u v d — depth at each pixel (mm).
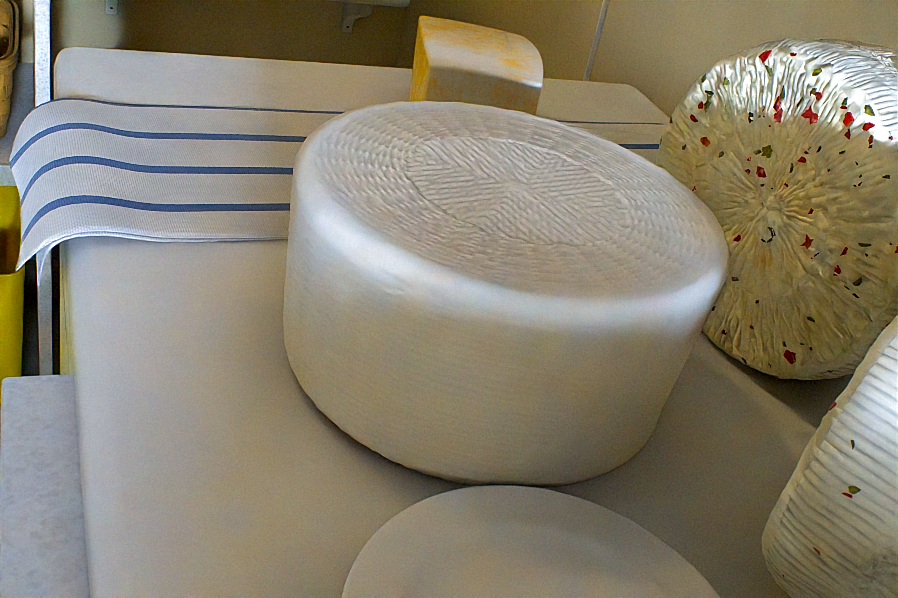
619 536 440
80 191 601
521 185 494
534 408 433
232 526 420
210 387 490
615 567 429
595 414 447
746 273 580
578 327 409
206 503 427
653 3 1105
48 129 666
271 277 580
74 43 1662
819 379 561
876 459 349
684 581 425
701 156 602
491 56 738
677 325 437
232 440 462
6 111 1395
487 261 422
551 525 438
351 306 435
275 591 396
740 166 575
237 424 472
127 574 390
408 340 424
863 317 516
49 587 402
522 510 442
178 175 652
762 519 491
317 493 446
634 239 469
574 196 496
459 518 430
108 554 398
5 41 1546
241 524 422
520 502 445
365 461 469
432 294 407
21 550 414
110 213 587
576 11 1260
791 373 561
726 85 576
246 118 744
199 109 742
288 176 682
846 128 511
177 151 679
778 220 556
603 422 453
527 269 424
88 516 423
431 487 463
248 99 779
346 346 446
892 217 493
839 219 520
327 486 450
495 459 449
